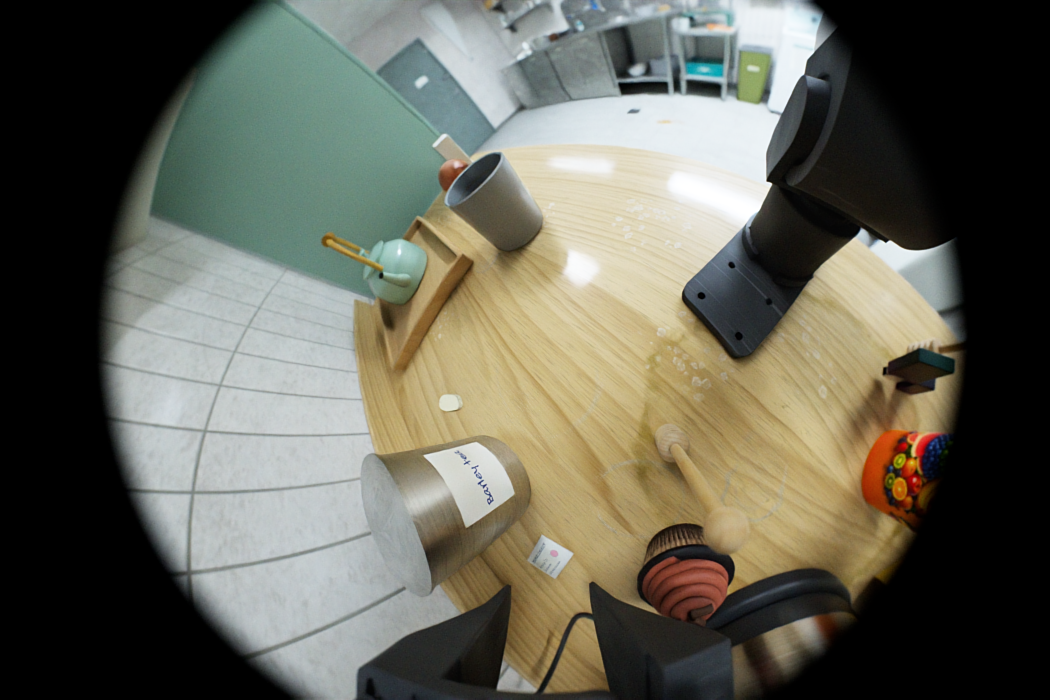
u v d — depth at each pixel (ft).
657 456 0.373
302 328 0.794
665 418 0.388
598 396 0.480
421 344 0.927
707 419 0.337
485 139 8.506
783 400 0.244
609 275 0.536
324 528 0.279
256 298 0.579
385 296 0.972
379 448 0.656
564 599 0.329
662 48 2.347
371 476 0.306
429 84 4.754
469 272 0.855
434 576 0.178
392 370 1.054
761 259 0.288
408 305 1.076
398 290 0.972
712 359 0.361
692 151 2.921
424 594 0.169
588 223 0.608
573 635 0.252
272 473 0.265
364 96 0.616
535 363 0.591
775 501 0.184
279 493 0.243
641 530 0.329
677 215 0.460
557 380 0.545
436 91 5.192
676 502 0.315
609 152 0.635
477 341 0.729
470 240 0.924
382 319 1.126
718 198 0.395
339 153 0.792
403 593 0.263
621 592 0.276
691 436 0.346
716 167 0.400
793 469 0.184
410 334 0.863
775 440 0.233
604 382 0.482
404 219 1.518
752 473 0.242
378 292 0.940
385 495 0.265
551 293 0.618
